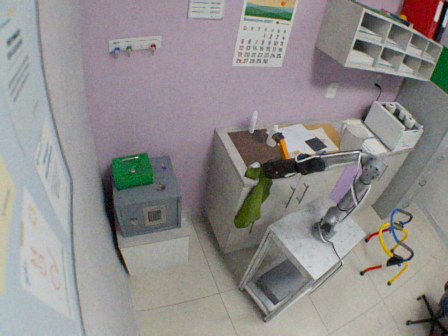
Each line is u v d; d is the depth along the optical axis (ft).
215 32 3.878
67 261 1.436
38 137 1.266
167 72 4.082
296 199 5.483
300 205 5.750
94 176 3.936
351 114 6.546
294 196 5.360
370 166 2.918
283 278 5.258
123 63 3.674
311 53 4.777
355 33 3.662
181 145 5.267
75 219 2.103
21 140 0.985
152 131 4.776
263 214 5.397
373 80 5.898
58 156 1.698
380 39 4.000
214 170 5.708
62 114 2.082
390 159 6.107
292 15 4.044
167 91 4.328
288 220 4.137
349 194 3.361
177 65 4.061
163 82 4.182
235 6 3.655
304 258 3.670
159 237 4.921
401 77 6.246
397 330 5.089
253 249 6.607
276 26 4.119
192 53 4.006
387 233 7.520
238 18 3.824
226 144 4.946
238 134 5.207
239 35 4.035
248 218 4.729
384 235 7.447
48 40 1.522
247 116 5.365
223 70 4.434
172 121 4.793
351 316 5.443
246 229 5.588
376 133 6.137
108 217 4.998
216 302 5.454
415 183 6.689
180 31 3.666
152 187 4.507
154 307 5.110
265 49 4.387
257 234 5.959
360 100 6.286
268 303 5.123
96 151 4.570
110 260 3.826
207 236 6.684
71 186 1.989
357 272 6.406
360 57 4.161
